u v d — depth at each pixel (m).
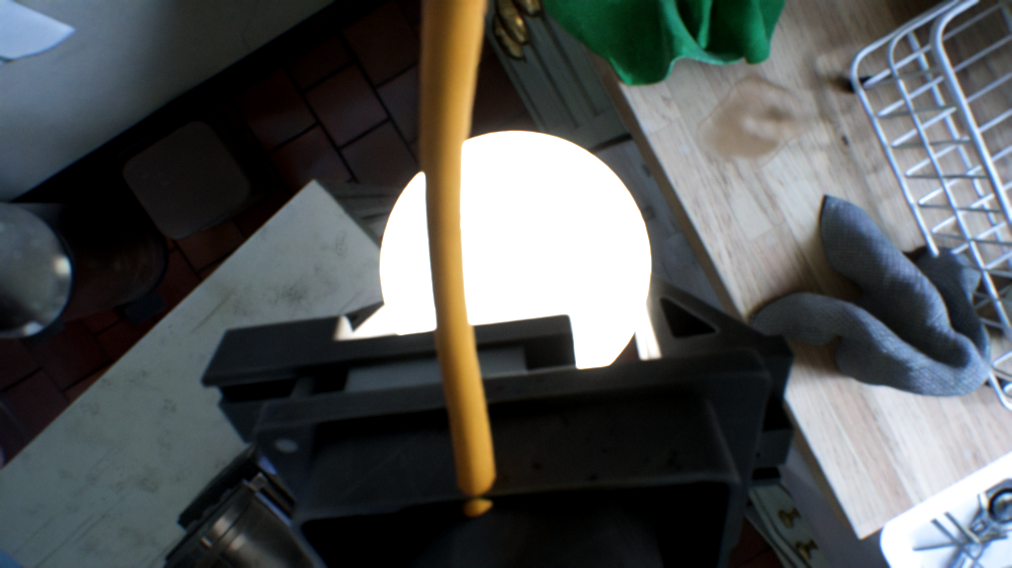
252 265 0.526
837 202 0.546
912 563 0.624
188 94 1.221
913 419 0.588
